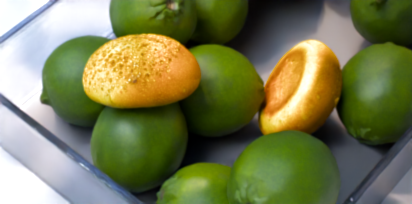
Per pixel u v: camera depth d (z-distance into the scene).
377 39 0.685
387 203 0.632
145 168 0.595
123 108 0.600
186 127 0.620
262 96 0.642
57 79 0.634
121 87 0.573
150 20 0.631
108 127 0.599
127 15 0.638
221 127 0.630
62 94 0.633
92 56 0.602
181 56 0.590
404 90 0.616
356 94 0.624
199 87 0.622
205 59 0.630
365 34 0.689
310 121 0.613
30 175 0.652
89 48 0.639
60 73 0.634
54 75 0.636
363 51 0.641
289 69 0.648
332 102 0.618
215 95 0.621
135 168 0.593
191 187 0.564
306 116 0.610
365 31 0.686
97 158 0.604
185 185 0.566
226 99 0.622
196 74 0.592
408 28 0.675
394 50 0.630
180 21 0.635
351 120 0.630
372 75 0.621
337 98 0.623
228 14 0.680
